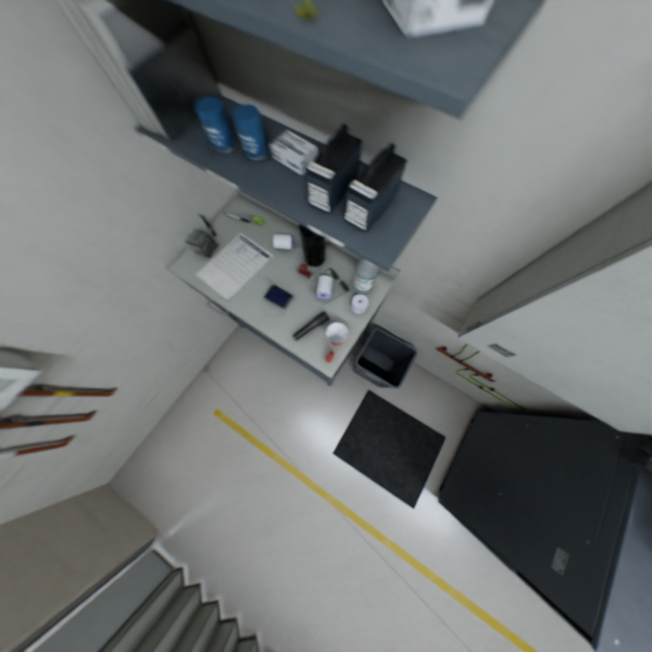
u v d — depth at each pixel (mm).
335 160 513
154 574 1297
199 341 1563
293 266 1028
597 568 672
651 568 639
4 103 505
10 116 519
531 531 881
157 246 964
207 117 570
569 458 907
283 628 1343
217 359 1798
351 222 575
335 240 576
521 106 399
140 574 1256
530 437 1117
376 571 1419
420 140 527
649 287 354
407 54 261
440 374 1680
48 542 1091
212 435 1641
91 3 448
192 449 1615
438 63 256
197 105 571
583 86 348
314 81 549
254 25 291
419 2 249
